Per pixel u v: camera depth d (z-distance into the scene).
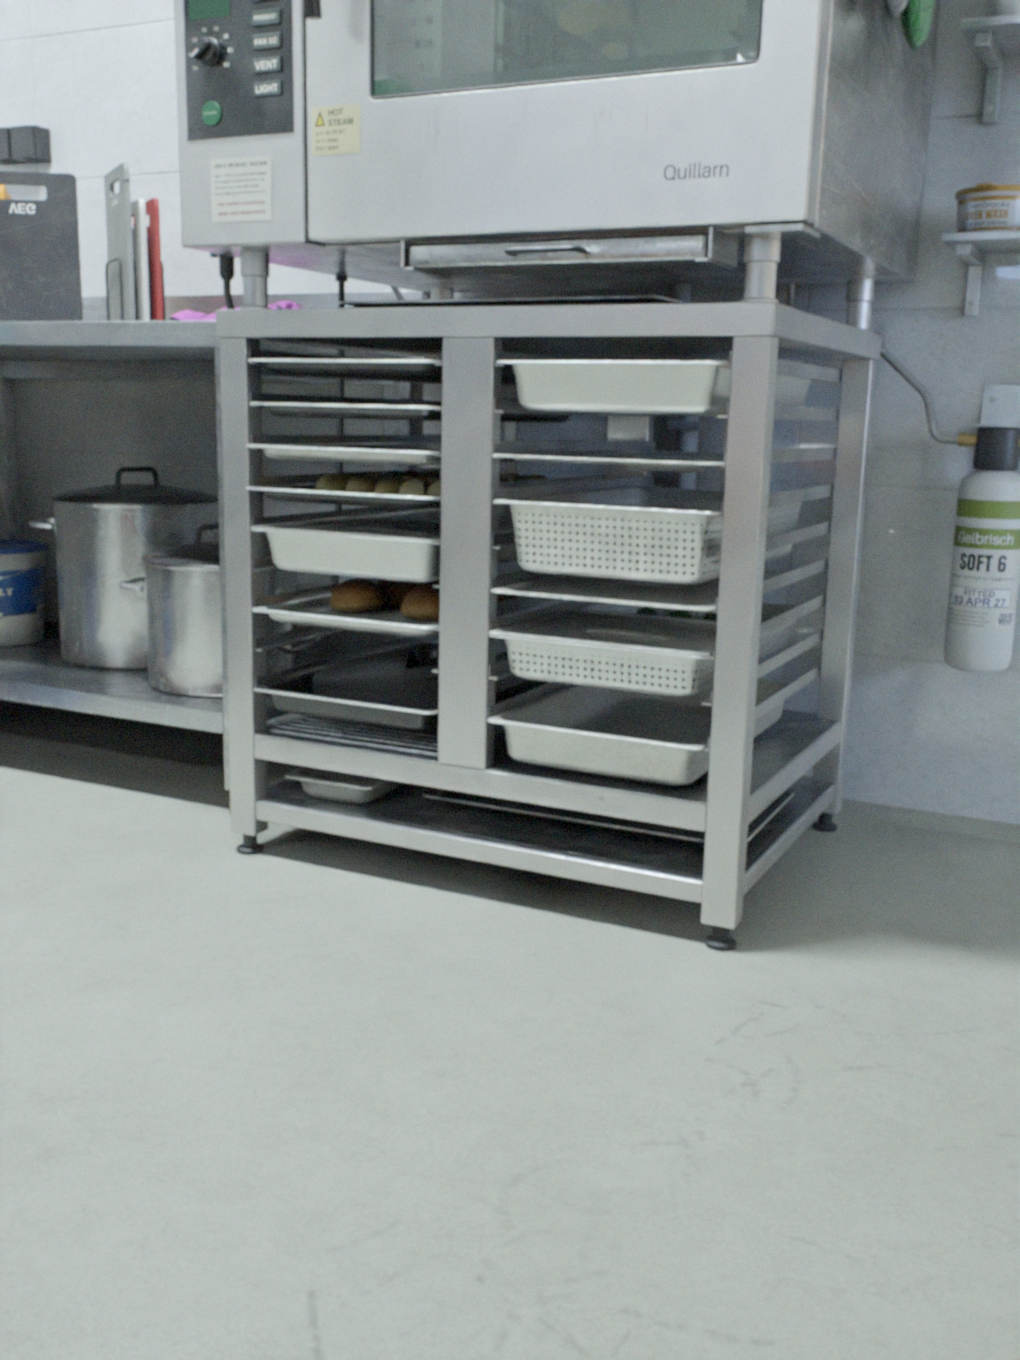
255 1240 1.160
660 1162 1.295
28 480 3.225
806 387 2.090
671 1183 1.260
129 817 2.336
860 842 2.296
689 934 1.867
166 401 2.999
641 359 2.345
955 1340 1.057
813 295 2.332
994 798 2.346
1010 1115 1.402
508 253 1.704
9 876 2.033
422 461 1.885
